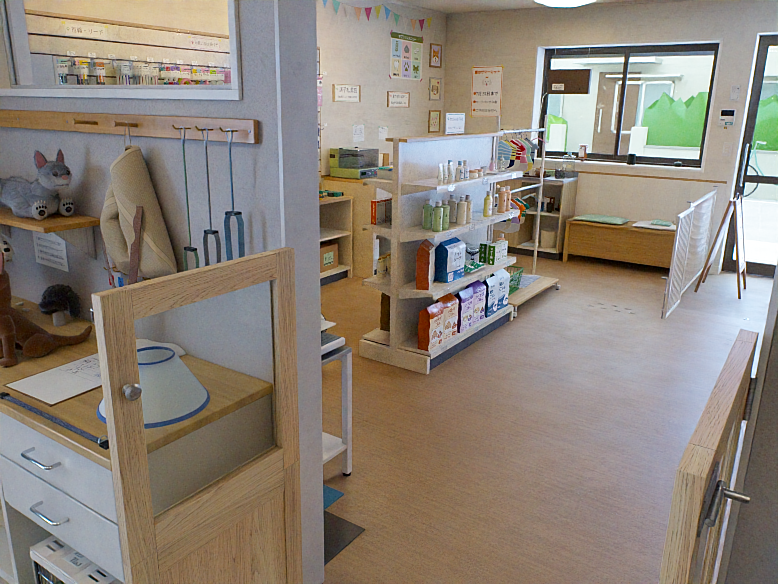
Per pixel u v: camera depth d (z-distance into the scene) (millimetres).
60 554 1731
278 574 1786
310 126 1630
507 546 2224
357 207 5500
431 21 6652
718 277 5860
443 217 3562
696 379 3632
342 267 5563
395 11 6107
